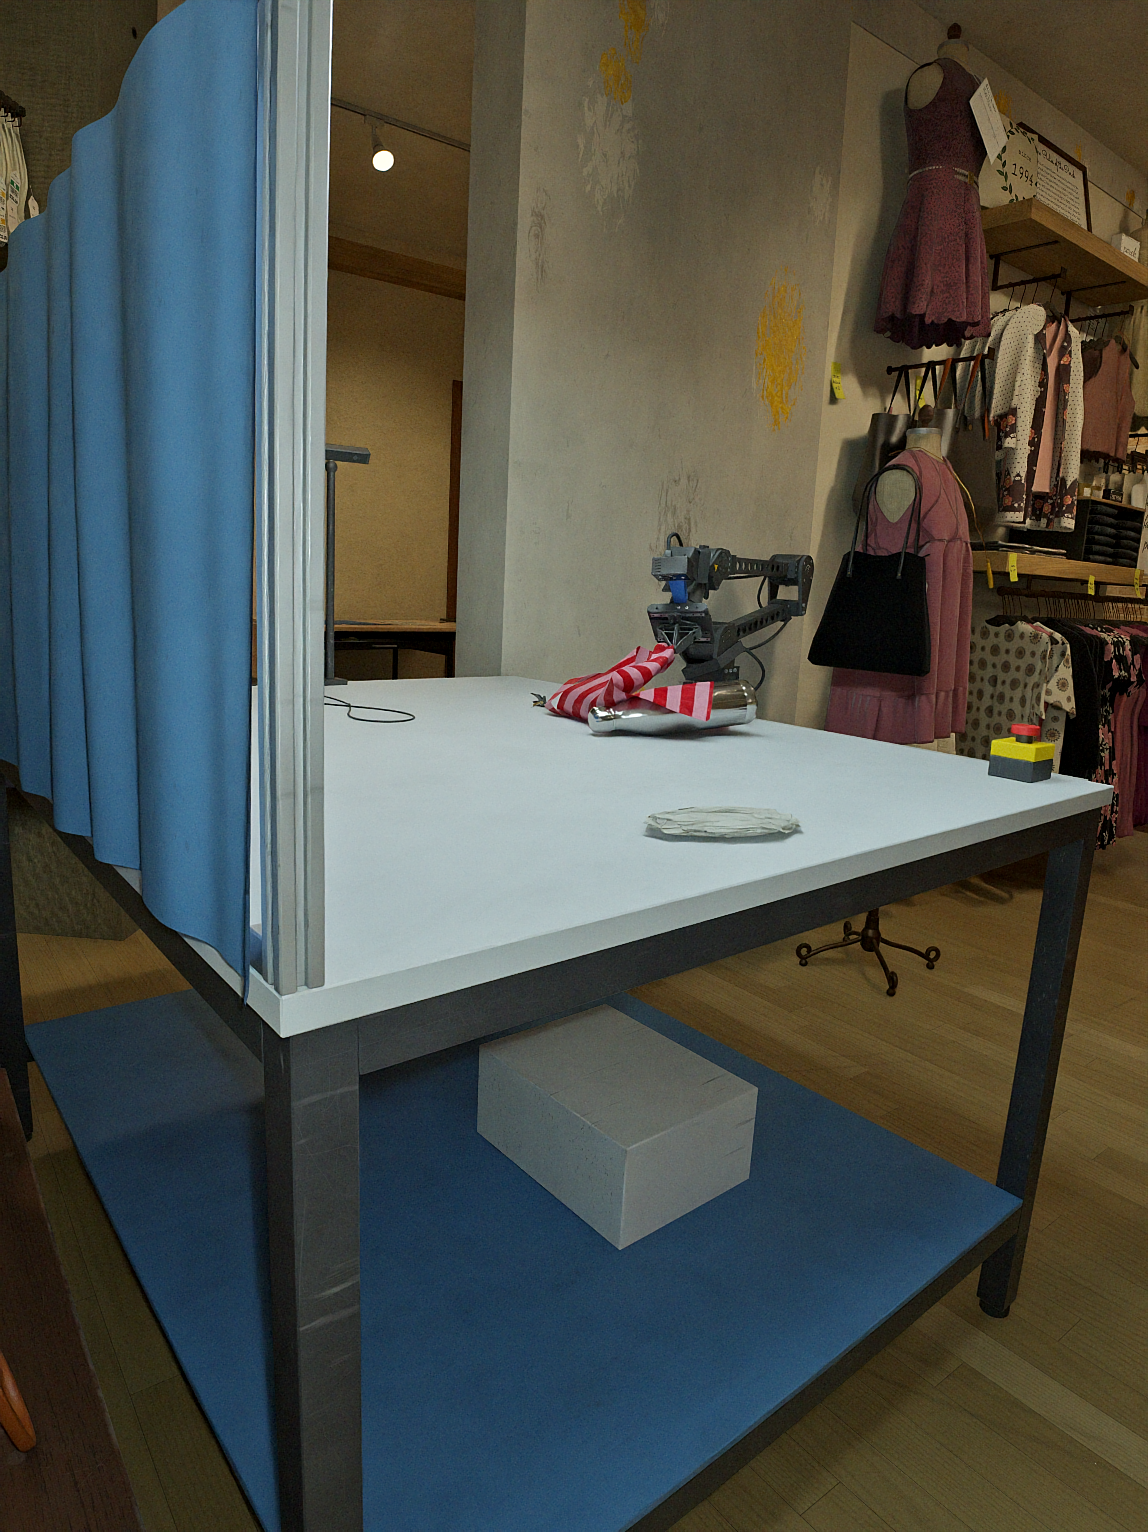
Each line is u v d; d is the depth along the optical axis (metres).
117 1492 0.699
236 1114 1.610
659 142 2.553
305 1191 0.613
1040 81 3.495
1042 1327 1.506
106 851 0.799
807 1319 1.208
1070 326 3.478
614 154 2.472
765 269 2.875
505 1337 1.157
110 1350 1.374
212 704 0.595
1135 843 4.740
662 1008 2.641
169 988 2.602
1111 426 3.807
